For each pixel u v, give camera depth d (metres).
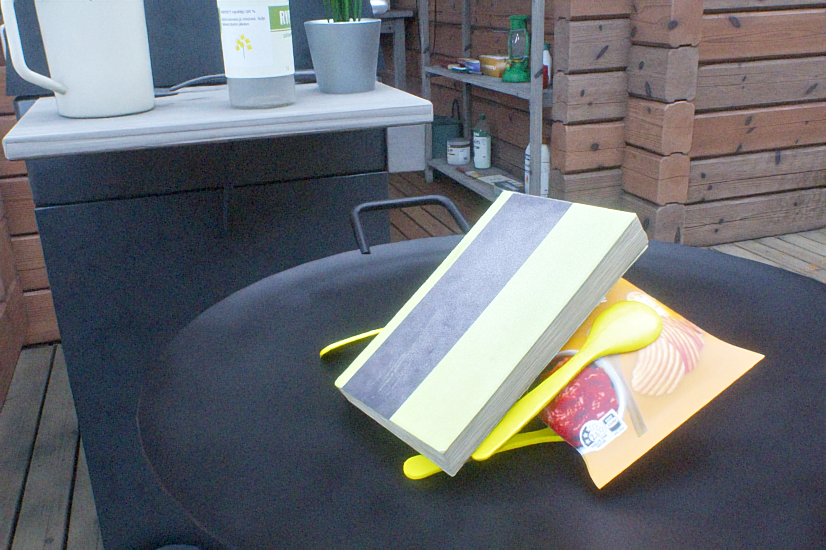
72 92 0.805
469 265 0.472
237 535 0.335
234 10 0.802
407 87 4.935
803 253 2.865
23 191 2.186
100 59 0.794
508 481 0.393
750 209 2.986
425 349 0.439
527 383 0.400
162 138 0.775
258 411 0.458
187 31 1.026
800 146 2.978
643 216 2.672
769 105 2.878
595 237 0.426
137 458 1.196
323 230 1.172
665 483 0.387
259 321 0.569
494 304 0.434
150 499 1.224
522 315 0.415
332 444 0.428
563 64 2.602
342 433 0.440
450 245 0.696
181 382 0.474
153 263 1.110
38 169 1.025
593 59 2.588
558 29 2.602
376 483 0.392
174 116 0.811
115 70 0.804
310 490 0.384
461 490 0.387
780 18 2.760
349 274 0.648
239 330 0.552
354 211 0.716
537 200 0.478
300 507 0.370
